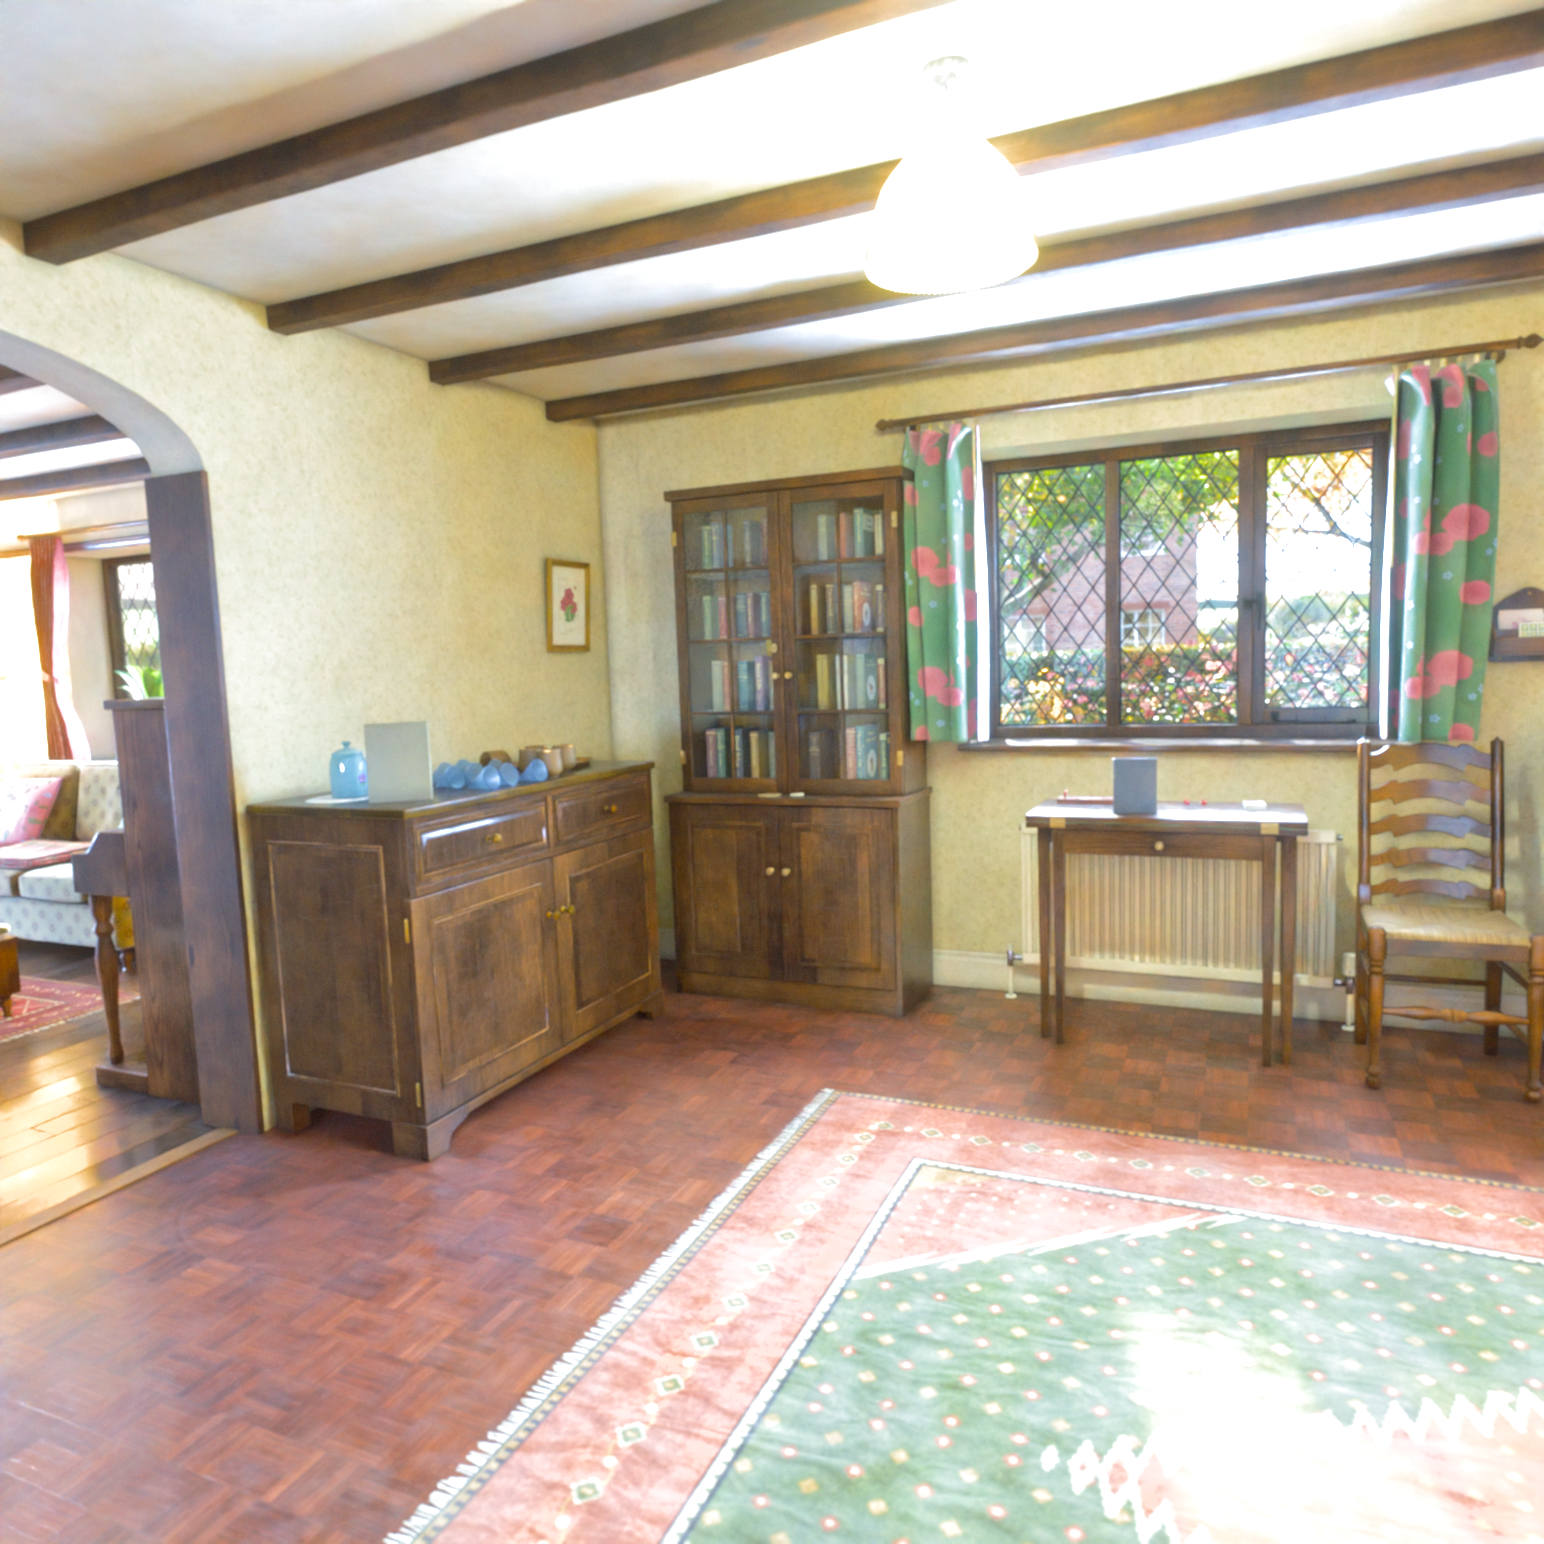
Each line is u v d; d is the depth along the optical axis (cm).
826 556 388.3
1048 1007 349.8
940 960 411.3
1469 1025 341.5
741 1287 216.6
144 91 188.1
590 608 446.2
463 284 270.8
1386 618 328.5
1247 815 323.4
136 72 182.1
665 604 445.2
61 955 506.0
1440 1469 162.7
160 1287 225.0
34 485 524.1
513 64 183.8
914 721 380.6
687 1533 155.8
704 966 407.1
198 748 291.2
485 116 188.6
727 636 399.3
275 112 196.6
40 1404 189.6
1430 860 325.4
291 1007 293.1
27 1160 287.9
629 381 391.2
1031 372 376.1
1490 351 310.9
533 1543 155.0
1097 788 382.1
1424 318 327.6
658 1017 385.1
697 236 243.9
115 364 259.5
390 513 342.5
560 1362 196.0
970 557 379.5
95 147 207.0
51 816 561.1
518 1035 311.8
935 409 391.2
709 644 407.9
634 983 370.2
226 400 287.6
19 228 239.1
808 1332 201.3
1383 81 188.0
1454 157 232.5
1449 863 323.3
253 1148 290.1
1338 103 193.8
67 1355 203.3
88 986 450.2
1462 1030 342.5
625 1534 156.0
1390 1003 350.0
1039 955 387.6
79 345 251.5
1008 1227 235.5
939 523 379.1
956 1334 199.1
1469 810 336.6
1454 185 238.3
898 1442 172.3
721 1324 204.7
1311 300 307.9
